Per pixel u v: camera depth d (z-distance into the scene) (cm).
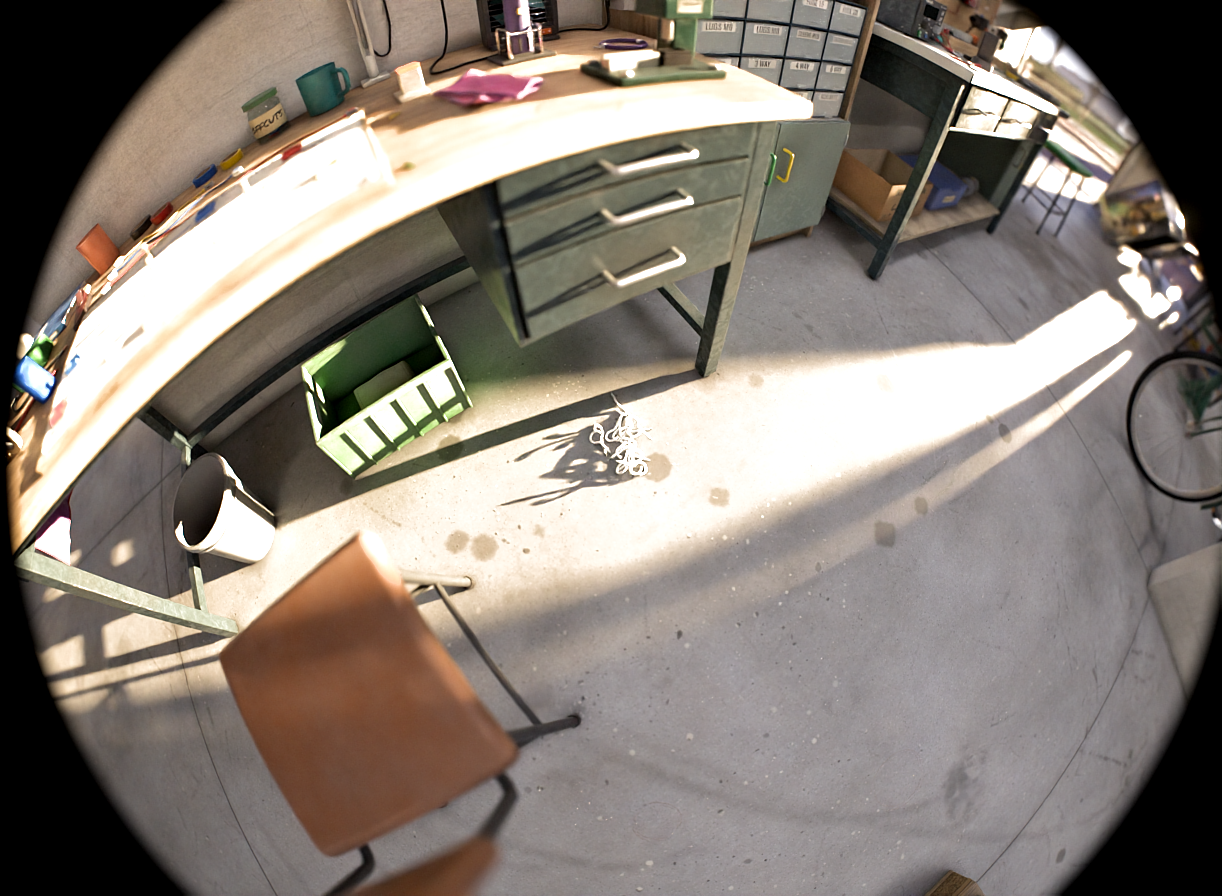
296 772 37.7
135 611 51.9
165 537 95.8
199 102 37.9
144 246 33.0
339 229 34.3
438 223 105.7
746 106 44.6
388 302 110.9
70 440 24.7
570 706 85.6
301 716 41.2
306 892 57.1
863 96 123.6
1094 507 100.7
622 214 57.1
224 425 106.9
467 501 103.3
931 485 104.9
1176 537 92.5
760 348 120.9
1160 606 79.1
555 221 52.7
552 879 67.7
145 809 55.1
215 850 56.2
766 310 126.8
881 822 70.1
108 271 41.1
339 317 110.3
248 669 42.8
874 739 79.8
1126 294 166.8
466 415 112.3
